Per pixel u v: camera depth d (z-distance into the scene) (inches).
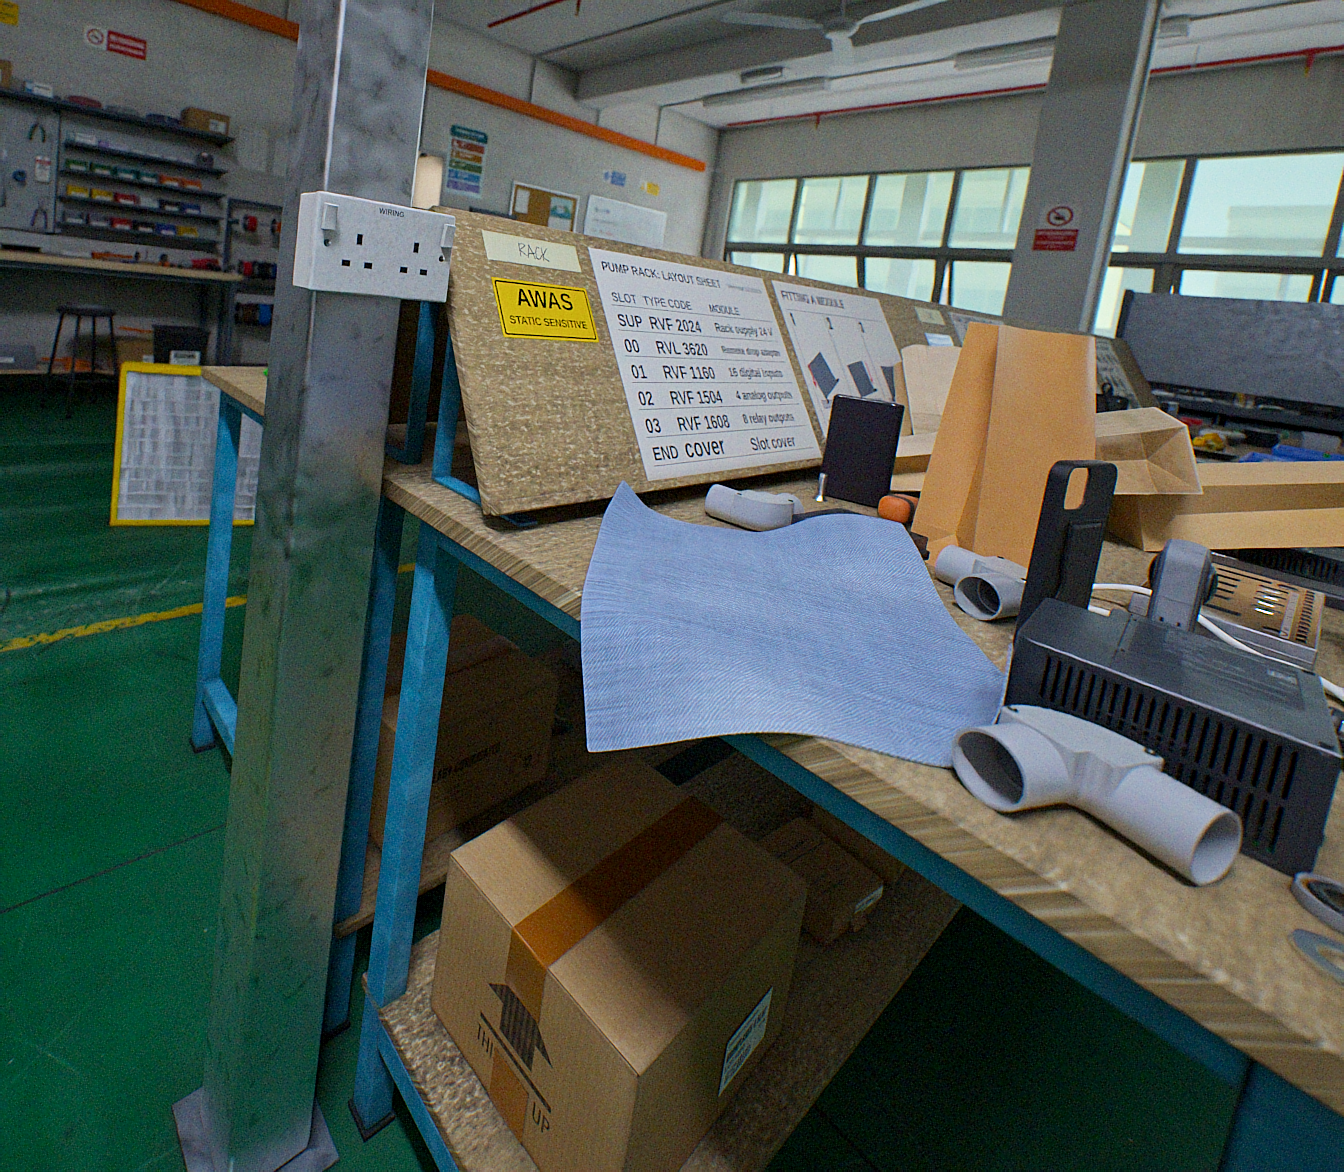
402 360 35.07
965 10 159.16
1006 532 25.10
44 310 167.06
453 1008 29.70
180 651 67.45
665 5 192.18
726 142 315.59
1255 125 186.29
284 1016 28.58
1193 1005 10.21
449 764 39.99
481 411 25.87
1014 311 149.79
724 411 35.59
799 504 28.89
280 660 25.97
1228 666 14.88
